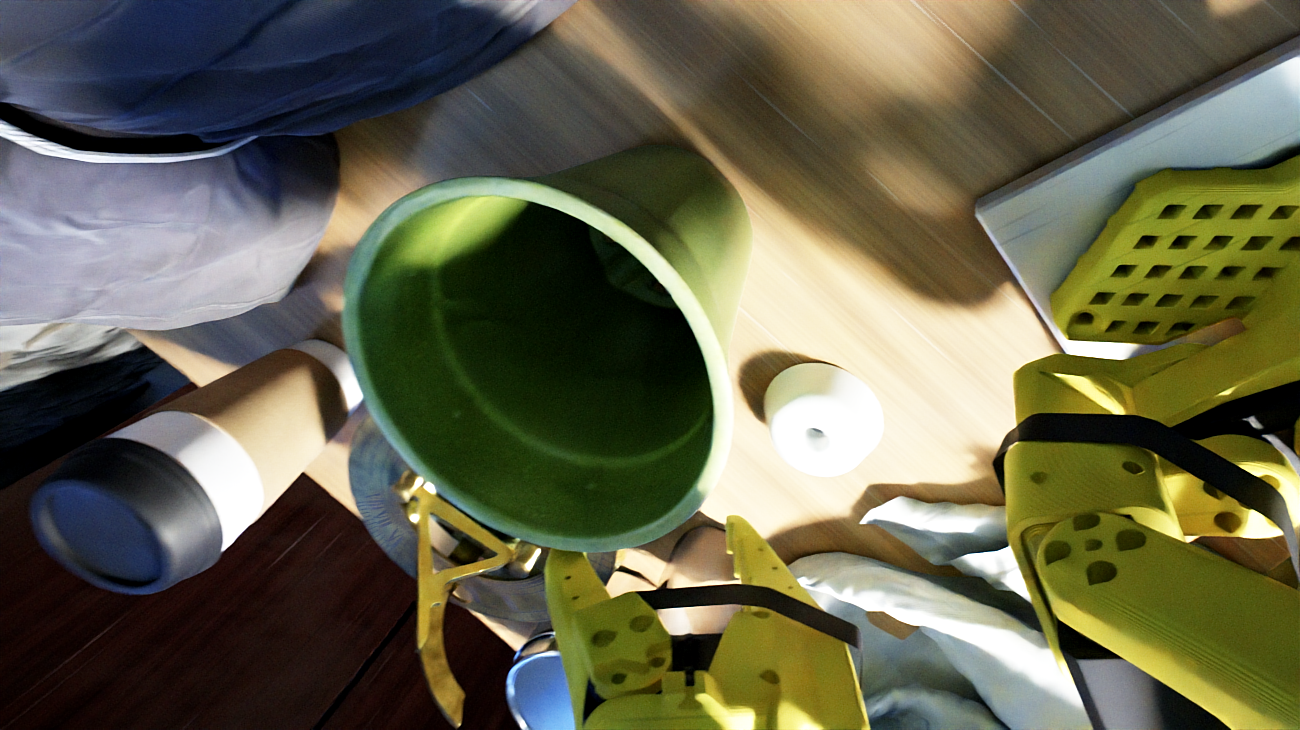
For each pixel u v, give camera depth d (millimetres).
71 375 782
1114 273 243
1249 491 182
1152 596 145
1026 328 288
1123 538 161
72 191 250
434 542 433
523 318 287
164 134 266
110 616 577
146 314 334
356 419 413
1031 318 286
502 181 195
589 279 319
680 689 173
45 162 241
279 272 355
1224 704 133
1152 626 141
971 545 324
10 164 238
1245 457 193
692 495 215
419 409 248
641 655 187
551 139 316
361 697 622
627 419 271
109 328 751
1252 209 226
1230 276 234
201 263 312
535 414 270
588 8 290
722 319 222
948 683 347
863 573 333
